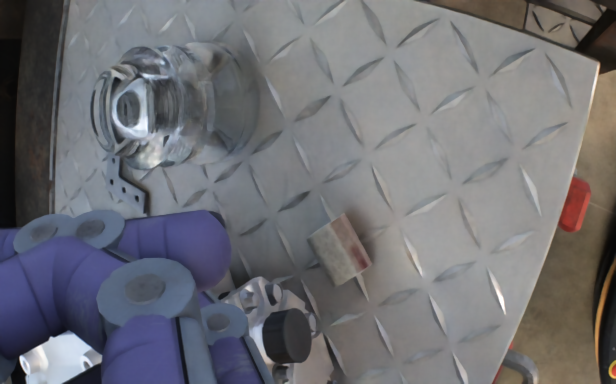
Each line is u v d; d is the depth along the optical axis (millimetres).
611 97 925
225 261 111
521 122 236
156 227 107
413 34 258
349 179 298
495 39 235
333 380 331
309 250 322
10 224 610
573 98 218
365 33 275
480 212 258
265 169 329
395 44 266
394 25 264
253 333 255
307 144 309
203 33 337
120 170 408
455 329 277
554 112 225
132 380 66
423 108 265
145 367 68
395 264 291
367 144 287
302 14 294
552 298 1087
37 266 92
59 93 454
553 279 1079
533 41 224
